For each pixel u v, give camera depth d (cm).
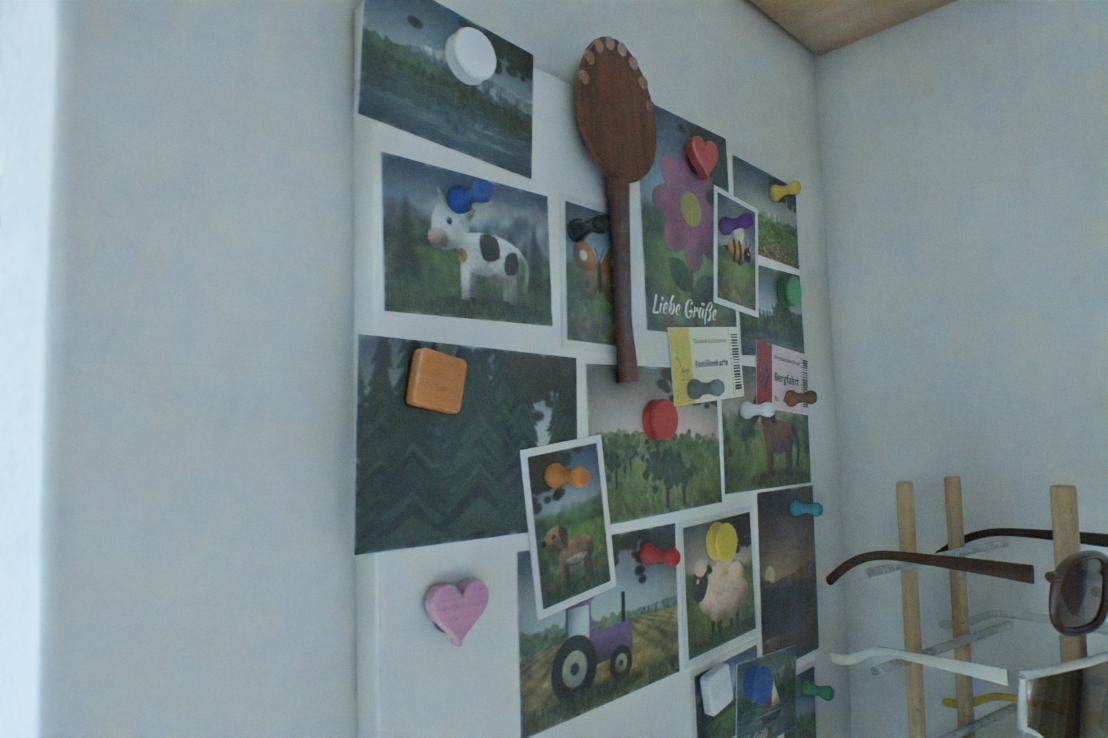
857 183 64.1
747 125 56.8
